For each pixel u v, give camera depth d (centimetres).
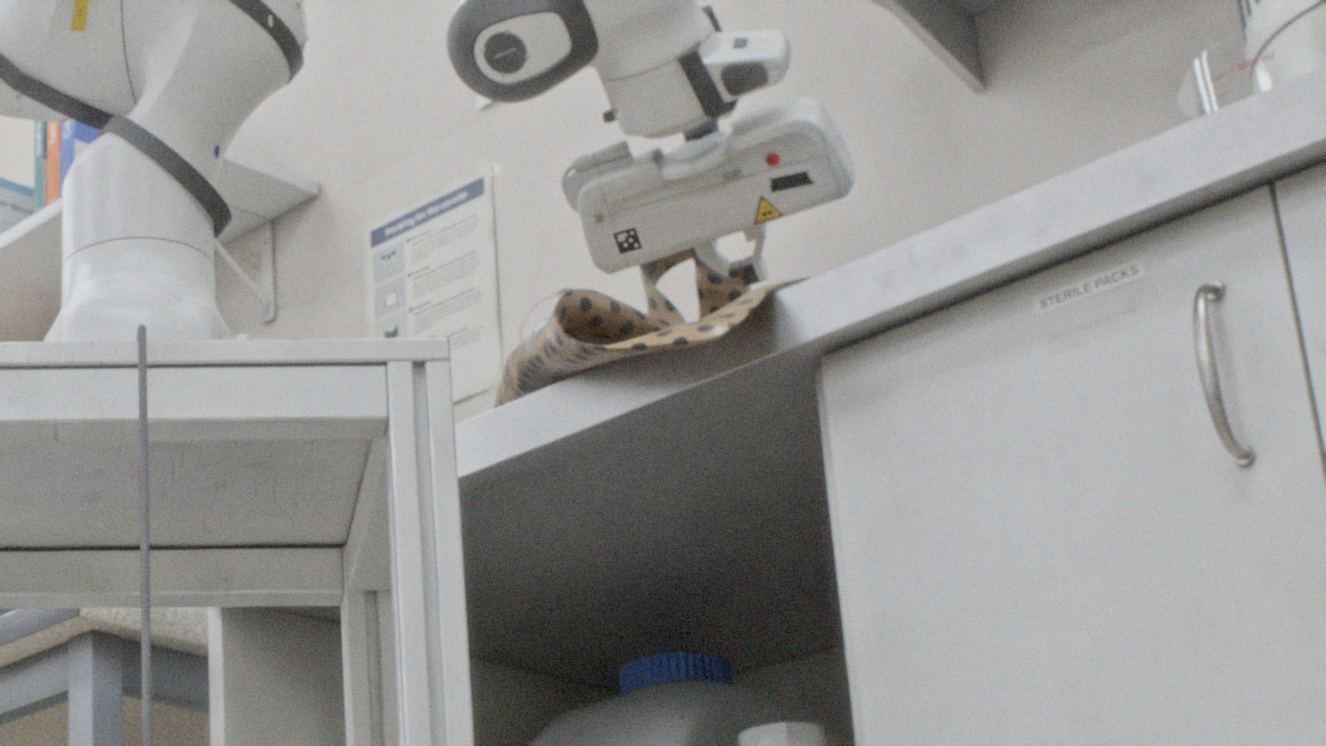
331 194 305.3
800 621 219.4
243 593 183.3
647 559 202.4
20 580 183.6
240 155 299.5
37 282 330.6
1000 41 229.7
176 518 178.6
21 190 334.9
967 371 152.4
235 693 208.5
